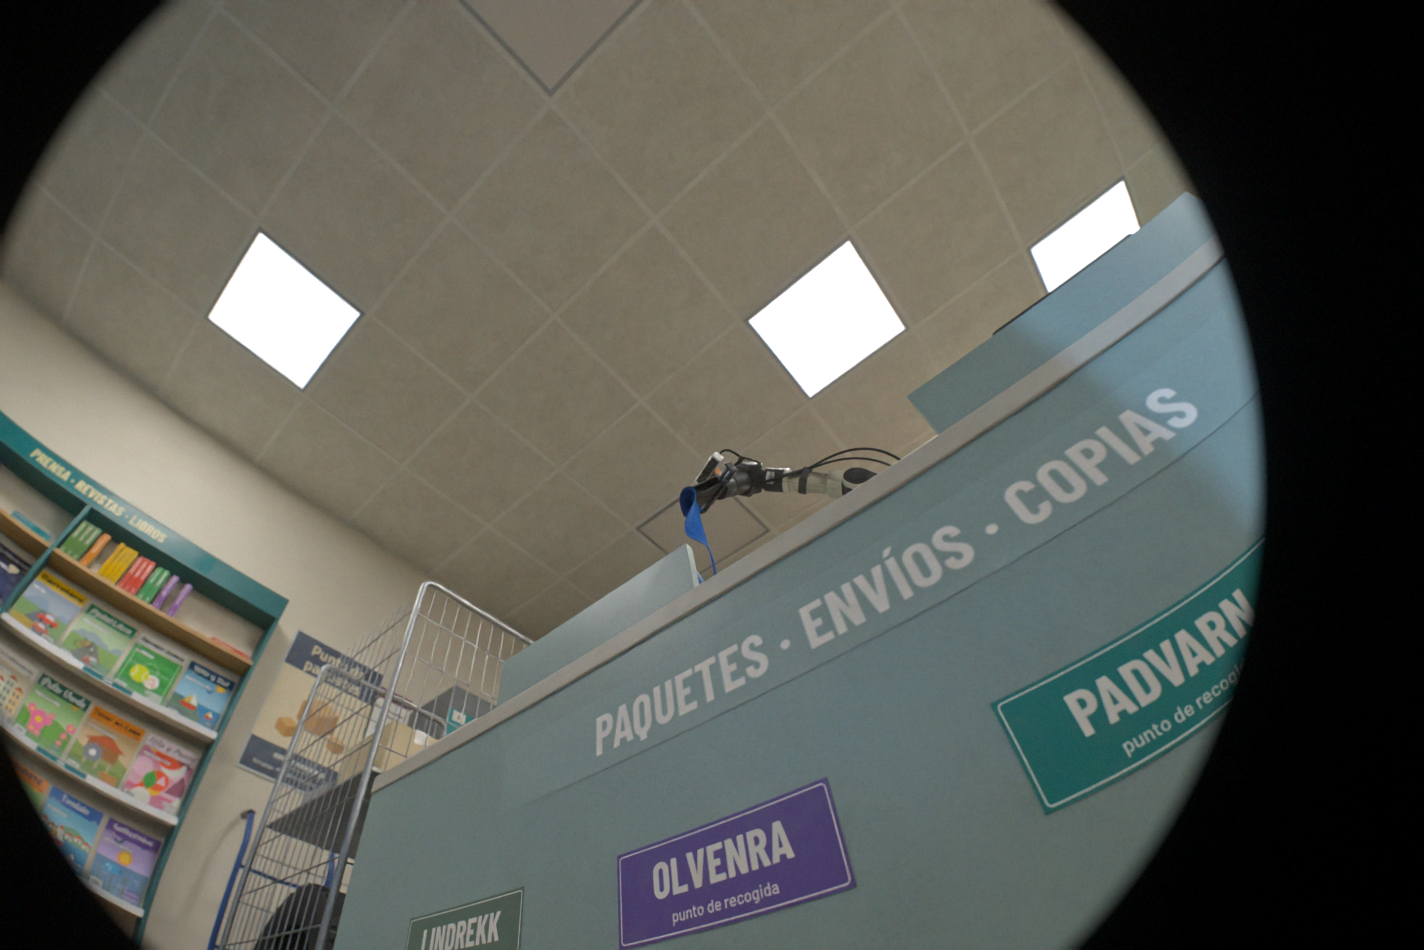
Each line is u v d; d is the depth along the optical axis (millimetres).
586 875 709
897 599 638
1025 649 506
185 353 2625
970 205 2272
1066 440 591
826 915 488
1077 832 388
